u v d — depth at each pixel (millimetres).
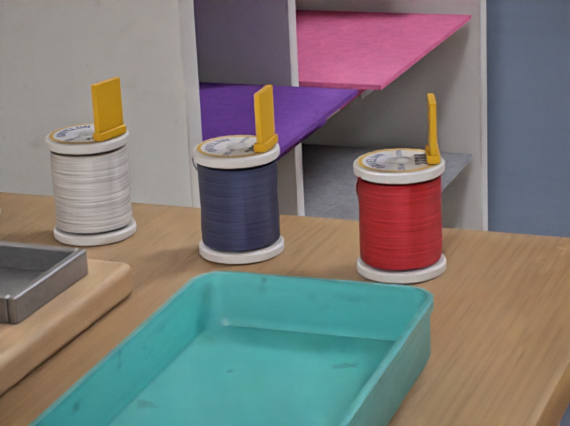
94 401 427
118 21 688
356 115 1202
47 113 716
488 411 442
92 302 512
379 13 1154
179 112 691
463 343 488
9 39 711
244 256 562
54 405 407
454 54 1158
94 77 701
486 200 1196
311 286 485
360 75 975
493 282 536
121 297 530
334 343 483
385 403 426
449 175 1118
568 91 1212
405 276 536
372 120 1198
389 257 536
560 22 1198
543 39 1207
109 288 522
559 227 1249
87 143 578
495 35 1220
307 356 475
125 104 699
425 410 445
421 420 439
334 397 446
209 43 954
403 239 533
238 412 440
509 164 1248
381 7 1168
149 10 681
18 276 526
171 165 700
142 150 703
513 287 531
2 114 725
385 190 529
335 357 473
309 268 557
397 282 537
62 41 701
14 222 621
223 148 563
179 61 683
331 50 1045
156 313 464
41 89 713
